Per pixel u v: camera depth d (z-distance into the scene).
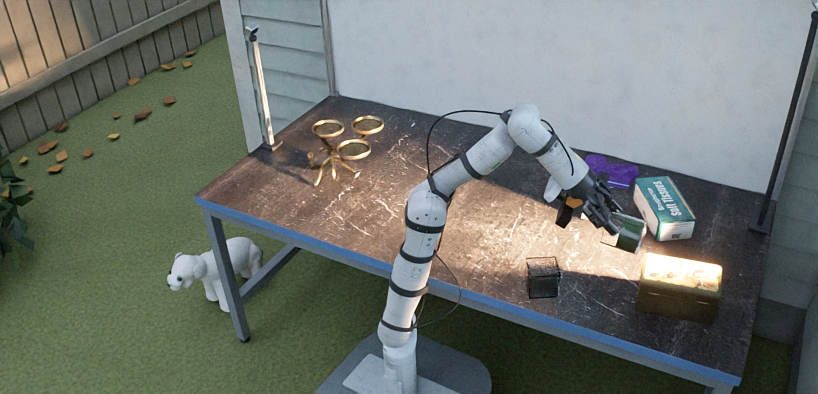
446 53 2.463
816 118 1.996
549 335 2.622
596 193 1.500
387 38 2.558
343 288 2.912
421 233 1.611
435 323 2.714
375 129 2.297
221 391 2.475
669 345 1.620
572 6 2.124
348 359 2.187
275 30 2.972
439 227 1.601
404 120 2.618
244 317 2.618
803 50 1.821
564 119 2.360
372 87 2.733
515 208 2.120
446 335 2.657
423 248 1.644
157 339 2.707
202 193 2.285
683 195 2.127
